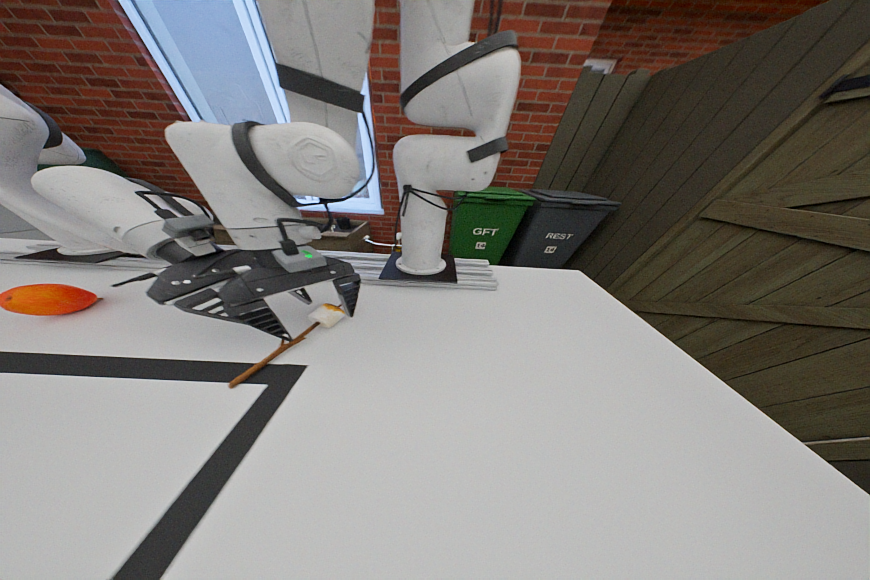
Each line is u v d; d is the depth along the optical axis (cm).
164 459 19.6
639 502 18.7
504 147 29.8
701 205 93.1
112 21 116.4
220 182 17.8
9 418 21.9
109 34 120.0
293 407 24.3
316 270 28.0
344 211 197.7
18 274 45.1
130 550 15.1
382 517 17.2
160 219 24.8
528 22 109.9
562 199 125.6
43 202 25.4
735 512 18.5
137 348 30.2
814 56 68.1
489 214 136.3
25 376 25.8
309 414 23.7
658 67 239.4
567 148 150.2
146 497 17.5
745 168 80.9
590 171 160.5
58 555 14.8
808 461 22.2
